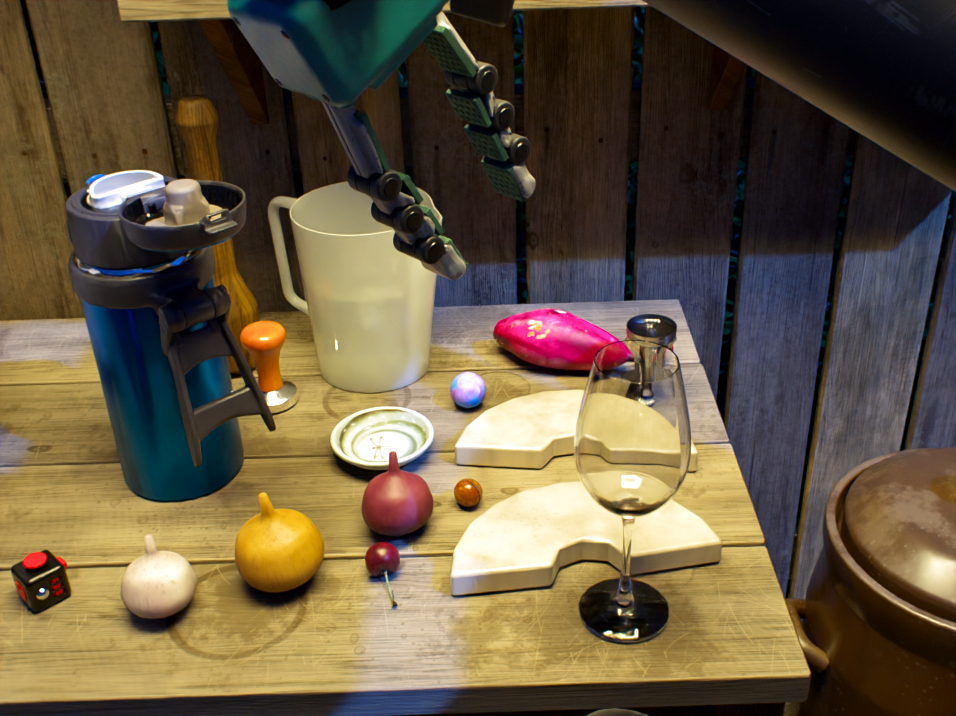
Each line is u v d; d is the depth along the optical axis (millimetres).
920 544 1051
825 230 1308
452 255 564
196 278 907
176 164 1263
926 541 1051
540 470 1022
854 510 1125
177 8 961
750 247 1317
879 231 1309
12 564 929
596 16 1174
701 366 1174
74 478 1030
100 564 928
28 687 810
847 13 222
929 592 1025
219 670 820
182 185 815
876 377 1414
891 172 1271
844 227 1313
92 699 802
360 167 512
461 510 975
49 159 1243
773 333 1378
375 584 896
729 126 1239
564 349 1138
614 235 1304
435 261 556
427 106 1221
